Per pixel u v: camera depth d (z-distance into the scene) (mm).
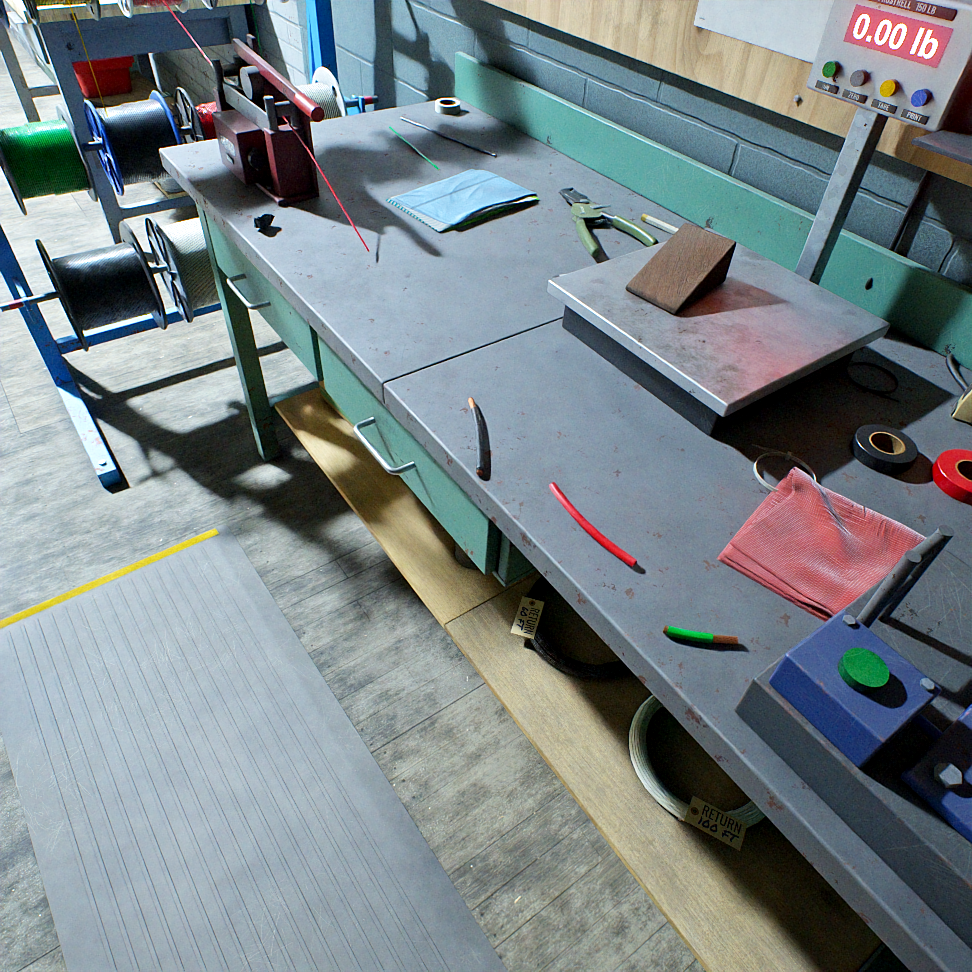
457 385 954
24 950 1202
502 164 1499
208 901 1255
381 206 1329
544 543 765
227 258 1443
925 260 1055
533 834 1372
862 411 955
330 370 1179
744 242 1263
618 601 715
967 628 639
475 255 1212
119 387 2271
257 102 1307
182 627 1644
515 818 1392
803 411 949
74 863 1288
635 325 941
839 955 1080
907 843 521
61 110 1618
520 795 1424
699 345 914
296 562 1810
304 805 1378
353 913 1252
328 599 1735
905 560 539
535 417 914
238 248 1348
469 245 1236
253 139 1294
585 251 1241
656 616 705
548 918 1273
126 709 1498
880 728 517
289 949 1210
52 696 1511
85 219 3064
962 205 987
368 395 1076
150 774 1406
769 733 604
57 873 1279
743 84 1159
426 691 1574
